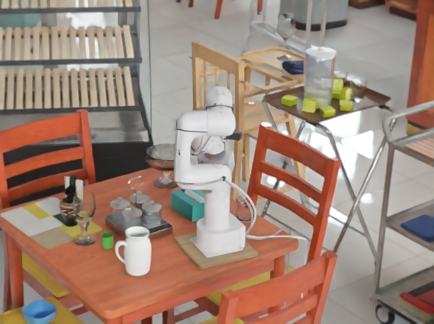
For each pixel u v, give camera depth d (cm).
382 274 458.8
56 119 383.0
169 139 590.8
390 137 386.1
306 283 290.3
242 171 539.3
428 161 372.2
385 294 415.9
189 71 698.3
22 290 354.2
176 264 315.5
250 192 389.3
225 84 677.0
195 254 318.9
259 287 277.8
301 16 788.2
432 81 579.6
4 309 396.7
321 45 658.0
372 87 679.8
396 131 611.6
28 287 440.3
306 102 424.6
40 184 385.2
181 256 320.1
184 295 312.8
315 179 547.3
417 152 381.2
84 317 420.5
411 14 823.8
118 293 299.4
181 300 312.8
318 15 786.1
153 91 661.2
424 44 577.0
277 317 289.6
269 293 280.8
